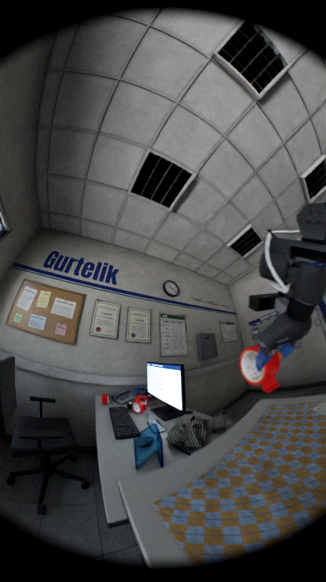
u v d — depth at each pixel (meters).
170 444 0.270
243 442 0.120
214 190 1.148
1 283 0.711
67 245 1.466
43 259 1.176
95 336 1.158
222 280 2.953
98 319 1.259
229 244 1.856
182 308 1.966
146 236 1.822
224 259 2.281
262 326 2.047
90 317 1.233
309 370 0.851
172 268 2.335
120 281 1.659
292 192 0.826
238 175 0.909
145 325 1.511
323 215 0.053
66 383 0.750
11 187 0.412
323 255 0.071
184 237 1.853
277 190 0.903
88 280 1.423
